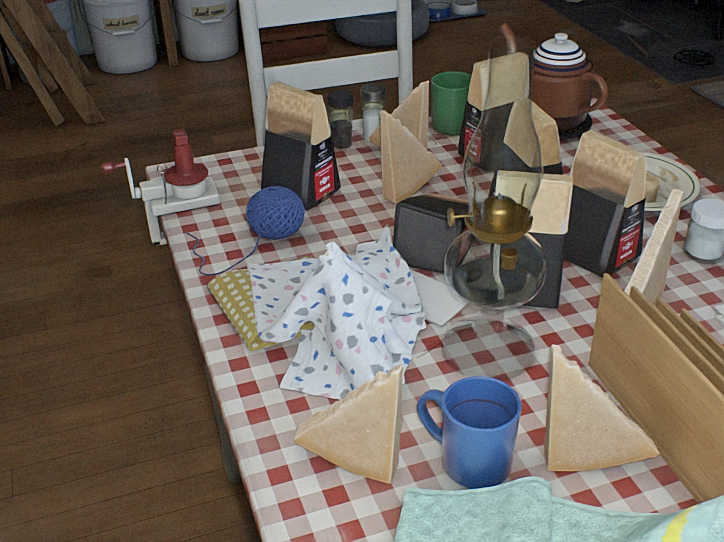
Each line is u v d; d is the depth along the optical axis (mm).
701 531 680
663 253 1171
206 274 1299
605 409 930
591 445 956
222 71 3862
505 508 884
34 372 2259
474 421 1001
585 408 929
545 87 1569
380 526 921
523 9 4447
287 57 3958
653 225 1388
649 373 983
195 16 3831
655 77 3720
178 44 4139
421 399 971
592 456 964
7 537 1837
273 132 1425
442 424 949
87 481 1958
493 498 912
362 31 3998
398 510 938
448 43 4084
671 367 938
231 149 3254
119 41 3768
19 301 2510
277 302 1218
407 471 982
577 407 929
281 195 1344
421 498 931
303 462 996
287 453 1008
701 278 1270
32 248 2734
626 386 1038
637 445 954
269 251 1348
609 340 1056
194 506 1895
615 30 4168
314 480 974
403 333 1165
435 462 992
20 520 1873
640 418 1021
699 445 915
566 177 1145
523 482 910
